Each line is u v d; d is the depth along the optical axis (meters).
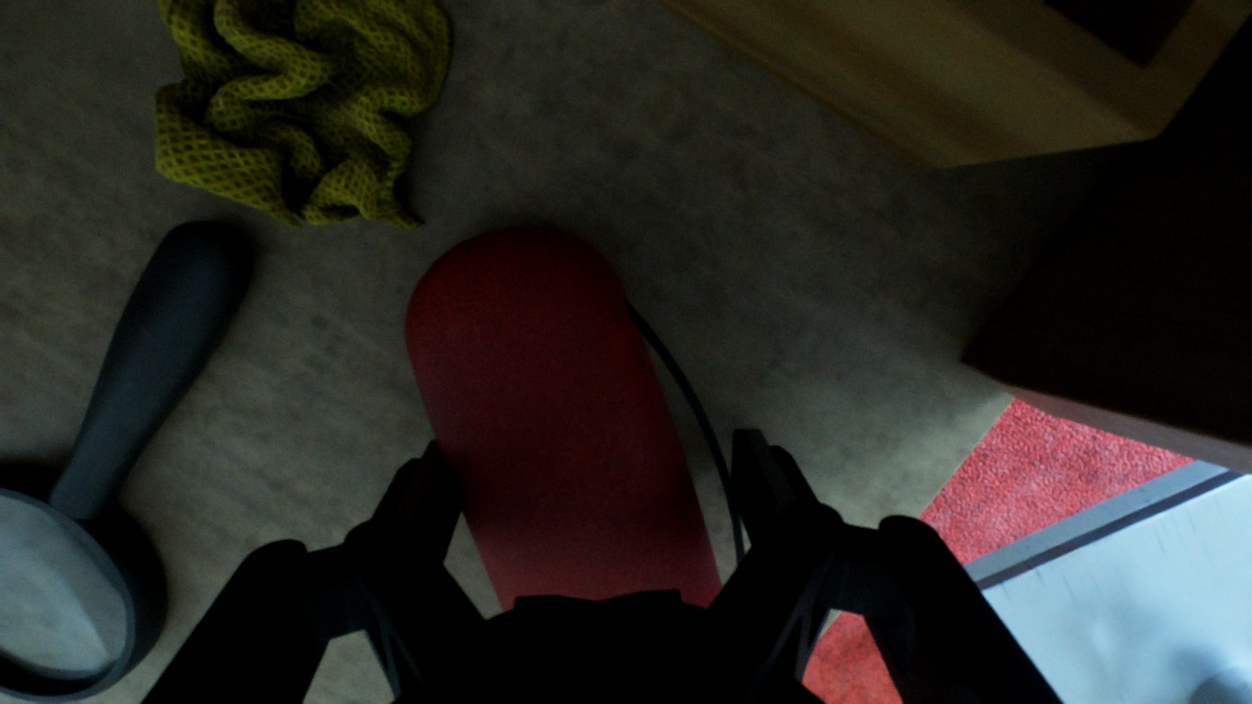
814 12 0.107
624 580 0.145
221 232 0.159
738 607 0.097
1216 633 0.508
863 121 0.147
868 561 0.120
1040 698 0.086
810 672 1.126
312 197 0.153
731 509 0.156
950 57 0.095
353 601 0.120
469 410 0.140
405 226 0.166
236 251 0.161
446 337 0.137
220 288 0.160
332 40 0.151
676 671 0.083
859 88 0.128
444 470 0.151
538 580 0.148
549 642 0.098
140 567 0.189
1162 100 0.084
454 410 0.141
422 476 0.145
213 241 0.156
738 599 0.099
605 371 0.136
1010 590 0.508
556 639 0.099
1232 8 0.081
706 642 0.088
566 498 0.141
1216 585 0.498
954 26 0.086
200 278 0.157
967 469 1.017
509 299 0.133
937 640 0.098
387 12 0.146
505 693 0.080
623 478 0.140
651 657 0.095
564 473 0.140
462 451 0.144
